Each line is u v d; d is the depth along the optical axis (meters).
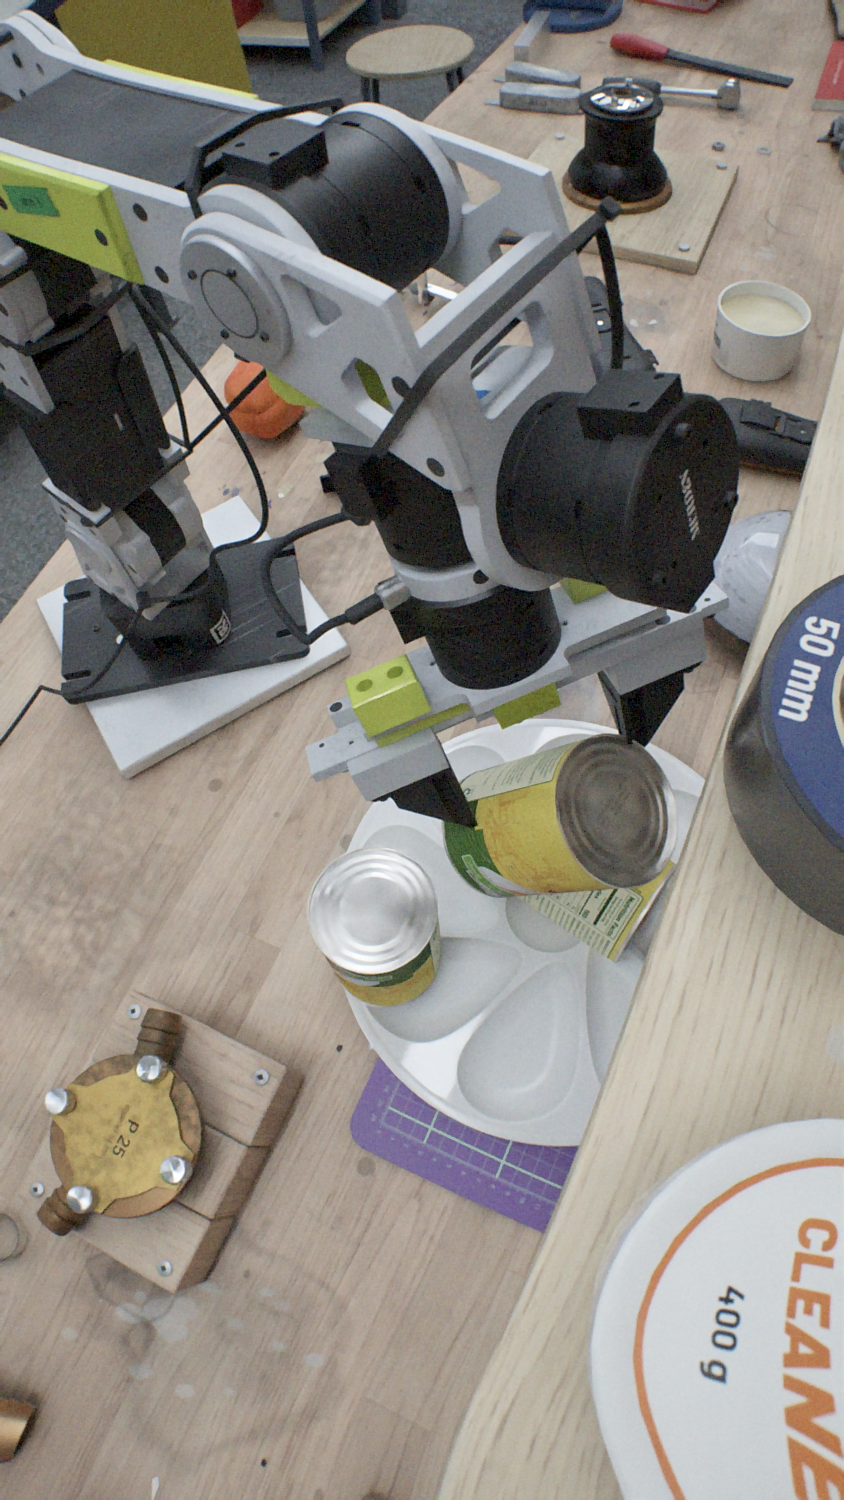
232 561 0.749
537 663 0.350
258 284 0.222
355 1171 0.533
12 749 0.712
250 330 0.242
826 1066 0.250
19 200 0.273
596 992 0.557
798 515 0.350
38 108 0.281
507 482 0.253
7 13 1.558
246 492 0.824
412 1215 0.517
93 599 0.745
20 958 0.623
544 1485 0.206
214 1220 0.487
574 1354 0.220
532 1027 0.553
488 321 0.216
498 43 3.193
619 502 0.225
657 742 0.652
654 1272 0.173
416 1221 0.515
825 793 0.240
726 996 0.264
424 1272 0.500
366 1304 0.493
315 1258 0.509
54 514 2.091
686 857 0.287
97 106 0.277
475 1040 0.545
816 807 0.238
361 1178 0.530
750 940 0.271
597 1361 0.164
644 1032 0.262
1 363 0.432
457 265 0.272
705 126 1.088
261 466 0.839
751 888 0.279
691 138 1.072
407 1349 0.477
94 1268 0.515
